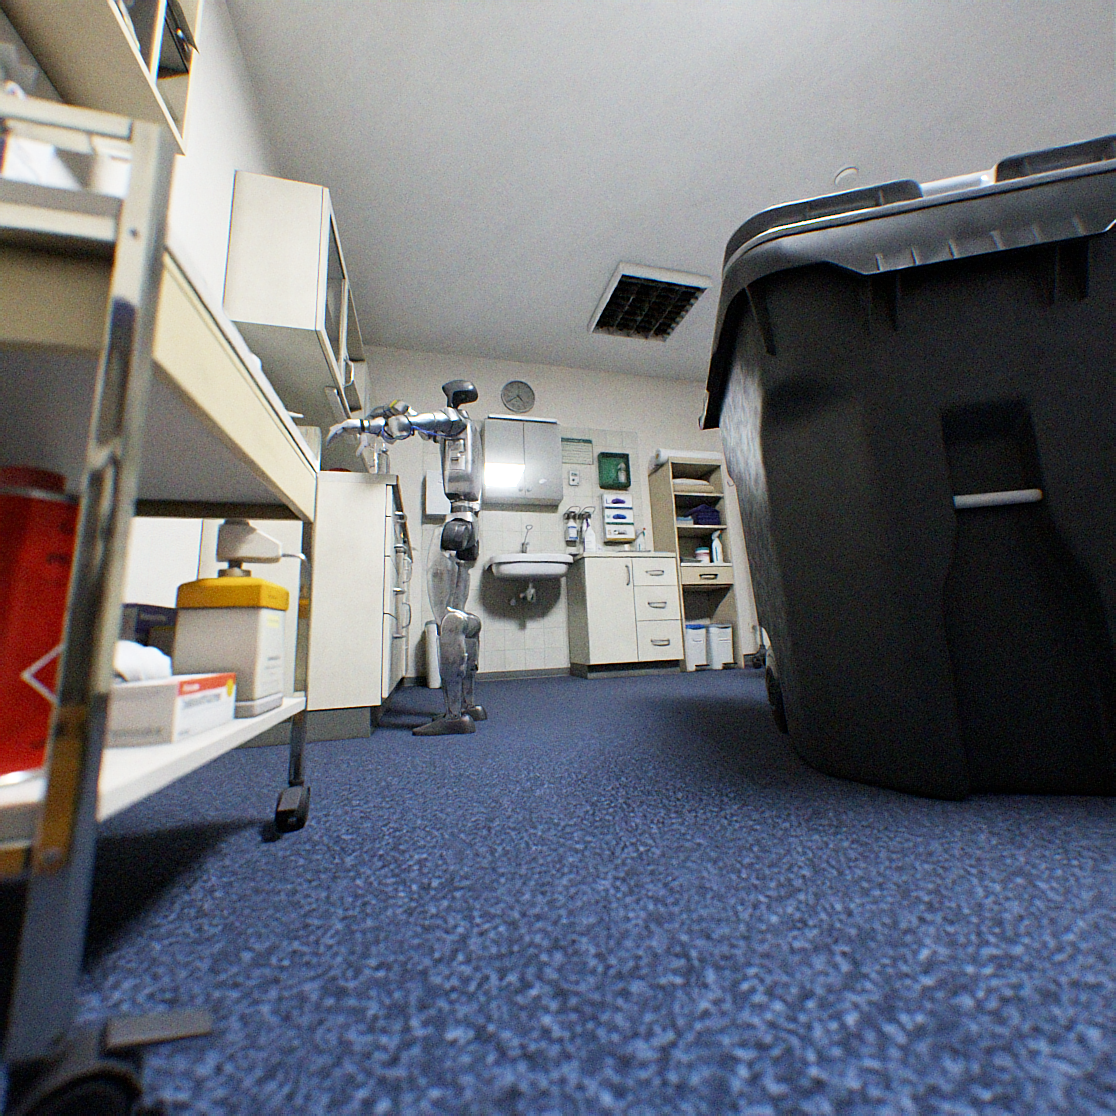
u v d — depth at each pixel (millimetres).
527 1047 358
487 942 483
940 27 1857
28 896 288
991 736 834
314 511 922
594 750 1260
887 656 862
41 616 373
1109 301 835
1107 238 848
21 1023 277
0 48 417
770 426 1048
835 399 933
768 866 613
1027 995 387
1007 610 852
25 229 354
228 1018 398
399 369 3723
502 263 2937
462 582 1863
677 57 1918
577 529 3759
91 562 326
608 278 3098
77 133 378
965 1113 297
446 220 2619
